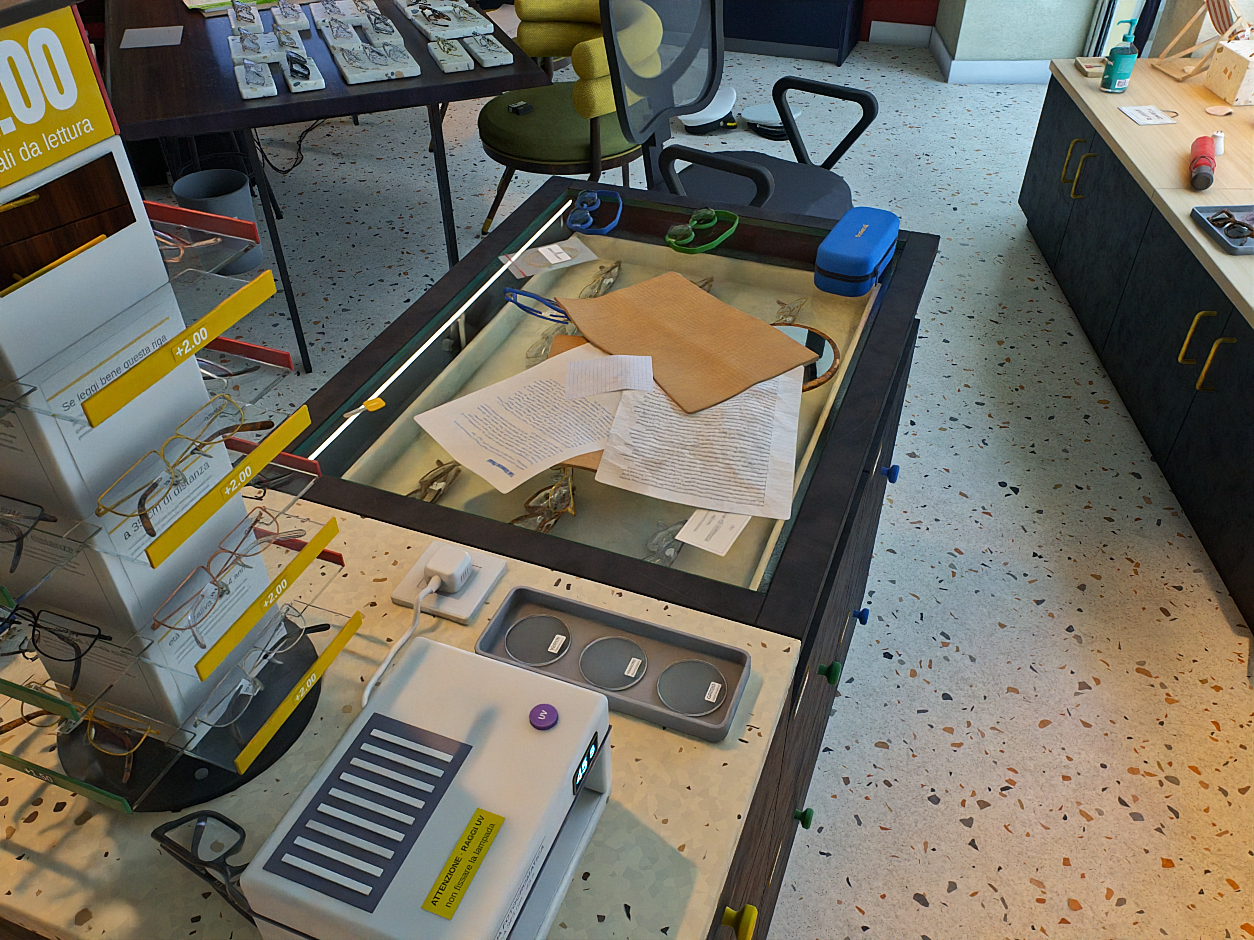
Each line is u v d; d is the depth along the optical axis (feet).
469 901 1.981
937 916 5.336
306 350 9.178
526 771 2.204
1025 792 5.895
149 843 2.547
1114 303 8.698
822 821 5.757
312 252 11.168
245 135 7.914
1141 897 5.417
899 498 7.896
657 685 2.890
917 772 5.999
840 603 4.524
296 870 2.034
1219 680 6.515
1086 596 7.080
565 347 4.272
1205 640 6.770
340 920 1.961
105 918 2.403
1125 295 8.492
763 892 4.078
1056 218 10.118
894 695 6.432
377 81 8.149
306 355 9.208
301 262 10.990
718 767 2.693
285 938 2.116
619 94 7.679
